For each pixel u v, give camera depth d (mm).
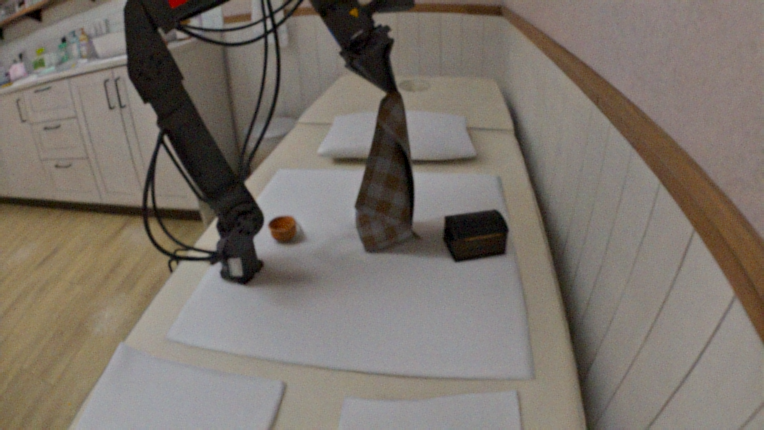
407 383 486
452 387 477
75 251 1856
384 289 629
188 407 442
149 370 484
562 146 842
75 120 1786
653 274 406
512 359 503
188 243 1913
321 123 1265
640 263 444
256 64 2034
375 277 653
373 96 1461
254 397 462
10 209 2292
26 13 1820
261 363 513
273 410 447
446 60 1896
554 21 878
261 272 668
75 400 1098
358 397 465
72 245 1903
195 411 438
